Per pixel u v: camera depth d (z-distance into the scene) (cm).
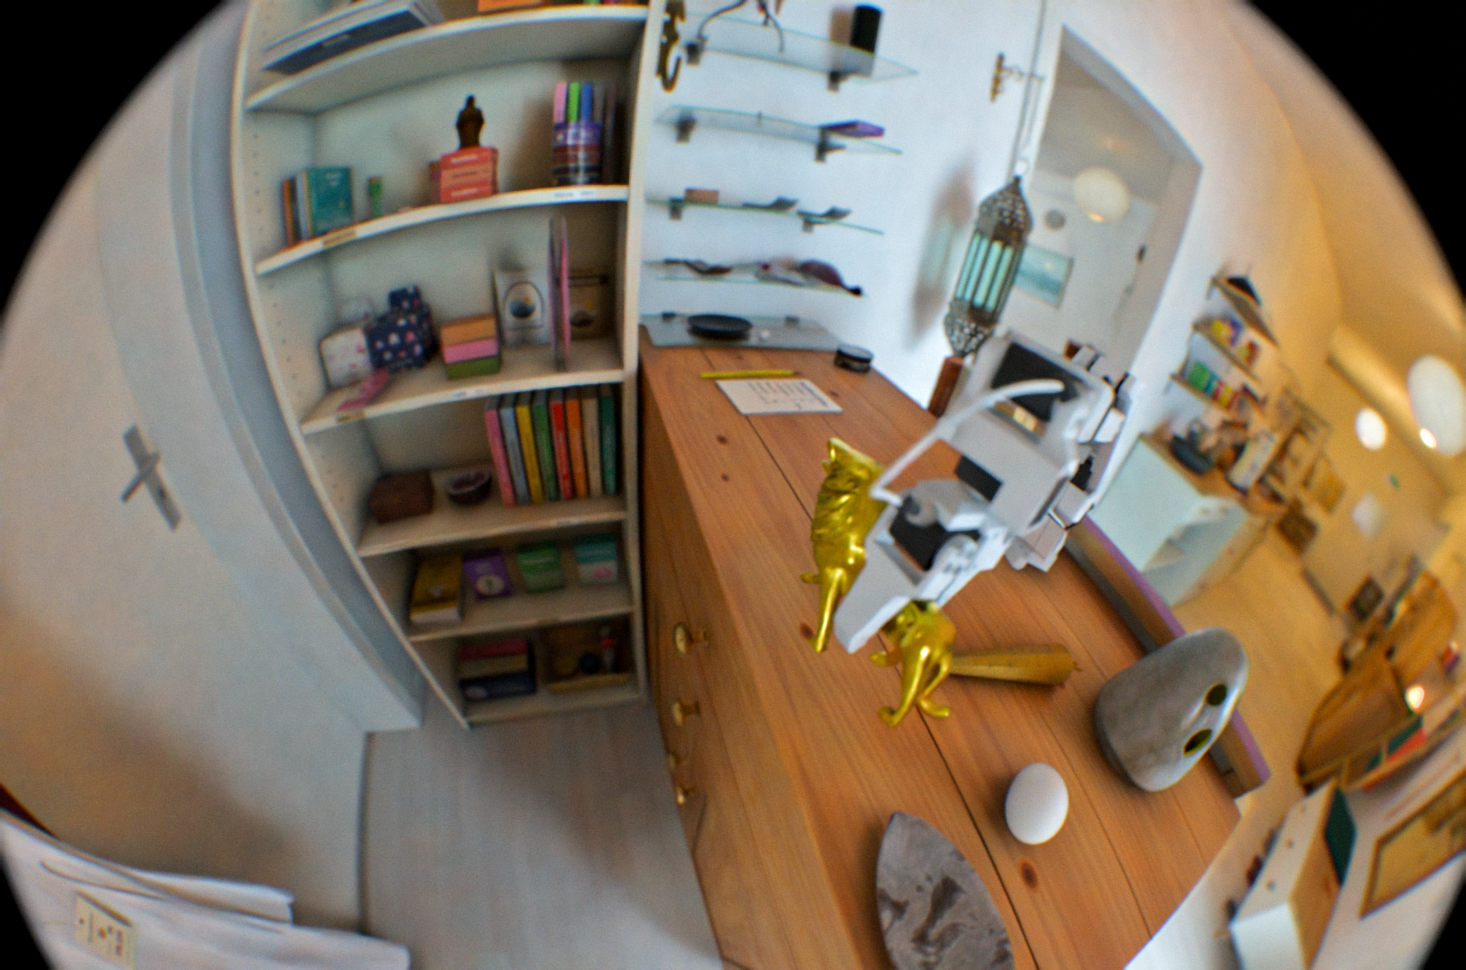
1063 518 35.4
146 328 22.8
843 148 55.4
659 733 136.7
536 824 111.8
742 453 49.1
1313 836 67.0
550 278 52.1
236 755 56.0
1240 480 147.8
